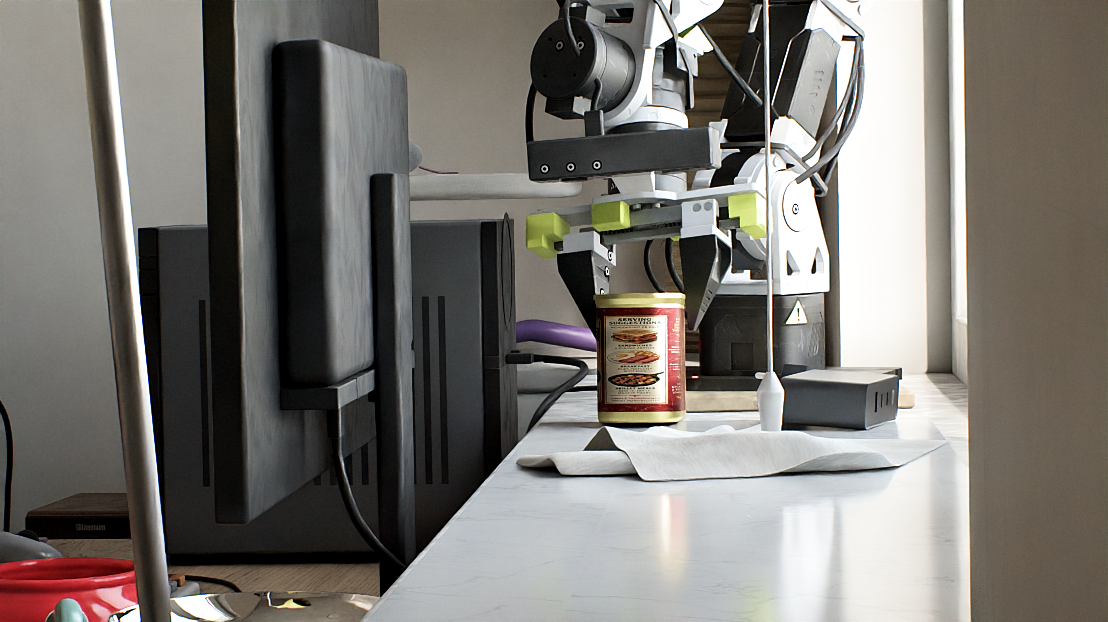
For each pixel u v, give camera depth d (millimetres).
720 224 1857
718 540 1218
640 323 1780
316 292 1496
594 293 1864
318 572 2039
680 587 1078
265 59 1472
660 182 1864
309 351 1497
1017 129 739
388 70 1726
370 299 1628
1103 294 563
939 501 1348
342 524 2078
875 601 1033
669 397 1782
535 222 1891
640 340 1780
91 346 2928
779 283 1970
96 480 2934
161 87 2910
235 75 1393
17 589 1365
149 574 1031
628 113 1860
